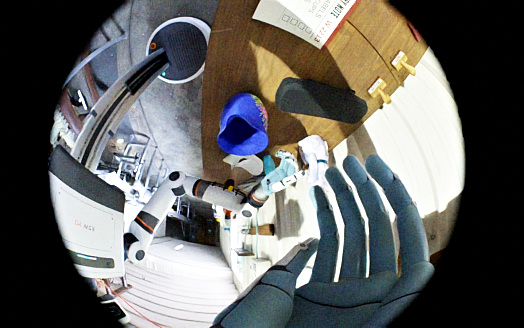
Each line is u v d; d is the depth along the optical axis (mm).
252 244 1320
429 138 110
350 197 79
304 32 139
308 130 387
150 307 453
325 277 50
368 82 205
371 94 215
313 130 386
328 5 75
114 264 111
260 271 755
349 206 77
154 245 2725
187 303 896
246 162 552
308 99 238
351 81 218
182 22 357
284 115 336
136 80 389
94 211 112
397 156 227
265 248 957
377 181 51
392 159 245
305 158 411
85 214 80
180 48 520
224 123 223
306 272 465
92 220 97
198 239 12173
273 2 92
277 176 393
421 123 132
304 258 70
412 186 166
